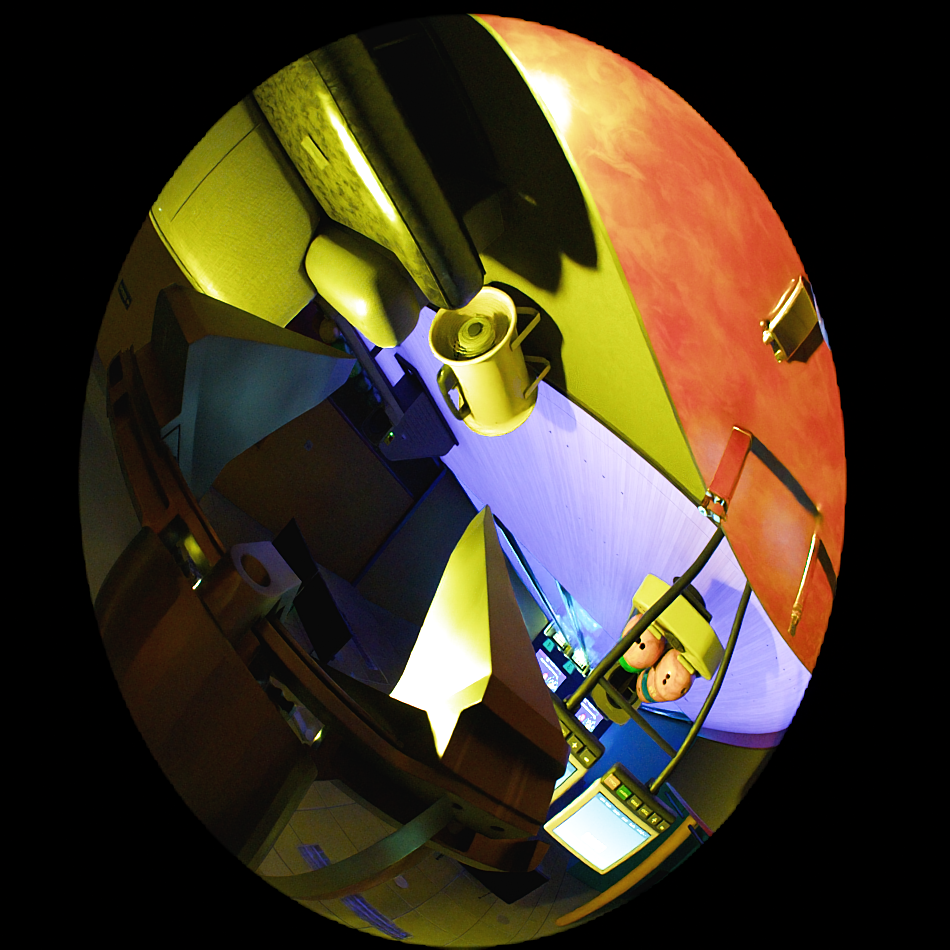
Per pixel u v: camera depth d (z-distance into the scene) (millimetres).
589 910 1788
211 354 65
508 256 1296
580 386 1567
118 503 2370
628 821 623
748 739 1960
